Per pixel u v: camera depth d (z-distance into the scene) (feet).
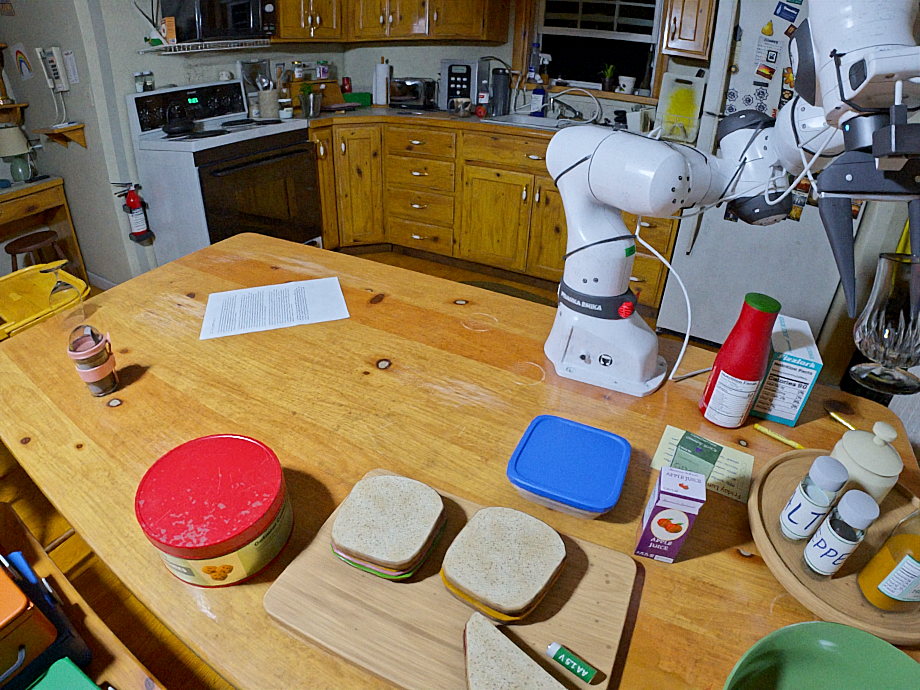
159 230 7.815
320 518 1.817
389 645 1.358
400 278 3.723
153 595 1.440
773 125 2.467
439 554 1.657
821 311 6.537
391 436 2.239
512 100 9.636
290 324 3.064
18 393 2.279
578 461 1.963
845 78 1.100
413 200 9.573
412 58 10.201
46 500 4.412
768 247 6.546
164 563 1.510
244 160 7.203
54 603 1.988
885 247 5.386
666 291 7.638
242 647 1.340
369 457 2.117
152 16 6.403
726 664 1.337
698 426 2.374
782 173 2.489
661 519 1.595
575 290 2.576
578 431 2.120
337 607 1.454
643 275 8.113
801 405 2.296
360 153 9.257
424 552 1.594
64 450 1.962
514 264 9.200
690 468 1.702
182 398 2.375
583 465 1.944
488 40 9.254
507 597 1.409
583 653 1.354
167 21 6.166
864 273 5.679
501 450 2.194
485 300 3.461
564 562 1.584
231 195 7.205
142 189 7.553
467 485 2.008
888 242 5.338
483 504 1.925
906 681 1.026
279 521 1.628
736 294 7.100
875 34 1.047
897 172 1.133
